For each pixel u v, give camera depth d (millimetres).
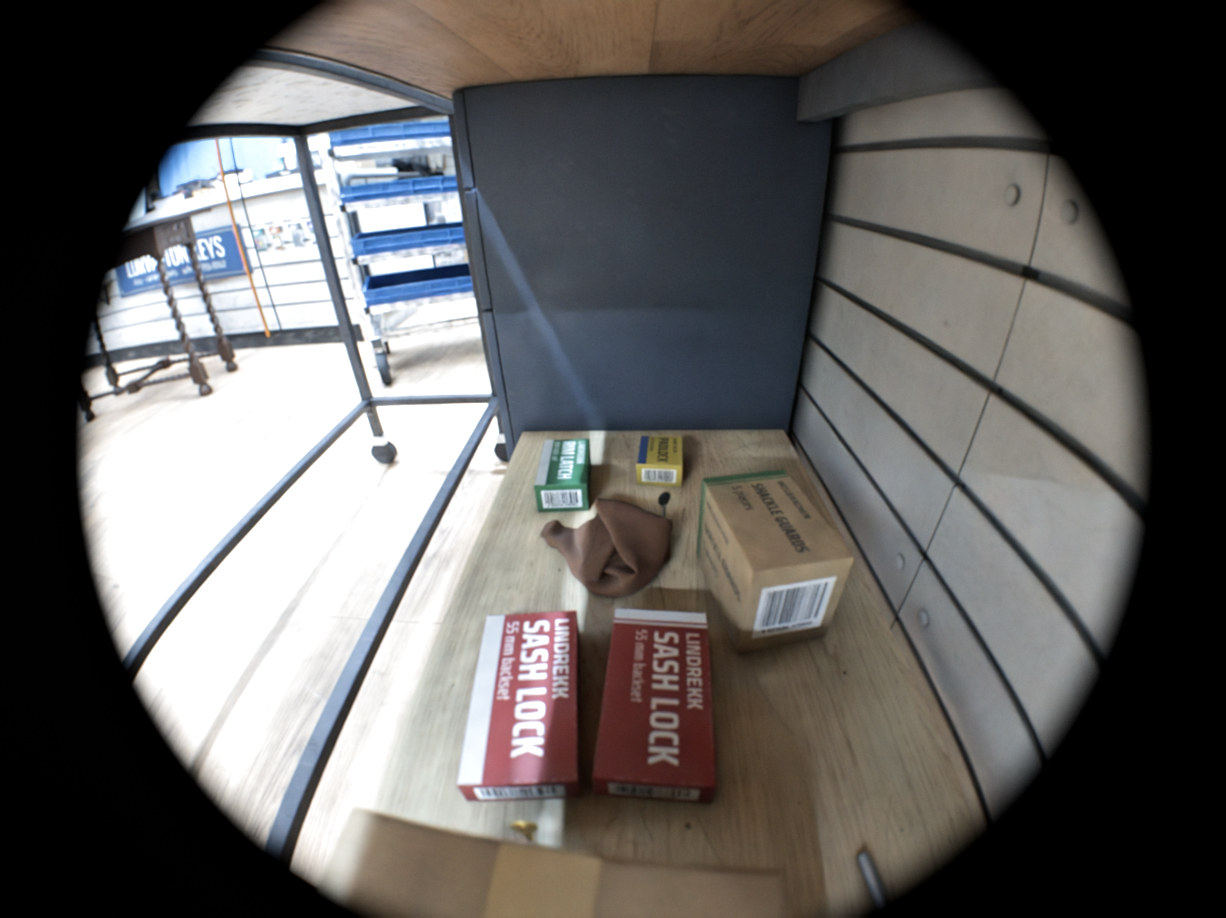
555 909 172
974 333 393
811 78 544
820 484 776
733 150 642
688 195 677
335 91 621
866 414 612
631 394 850
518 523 660
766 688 434
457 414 1542
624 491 719
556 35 406
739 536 448
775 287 741
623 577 527
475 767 346
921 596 478
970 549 401
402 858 187
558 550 587
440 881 180
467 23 349
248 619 811
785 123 619
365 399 1178
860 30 359
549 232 712
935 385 457
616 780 338
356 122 853
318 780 414
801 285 738
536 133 640
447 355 2065
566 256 730
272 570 926
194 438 1466
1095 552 262
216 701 658
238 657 737
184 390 1877
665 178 666
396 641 780
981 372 387
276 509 1111
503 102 619
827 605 451
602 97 613
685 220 696
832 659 457
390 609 598
